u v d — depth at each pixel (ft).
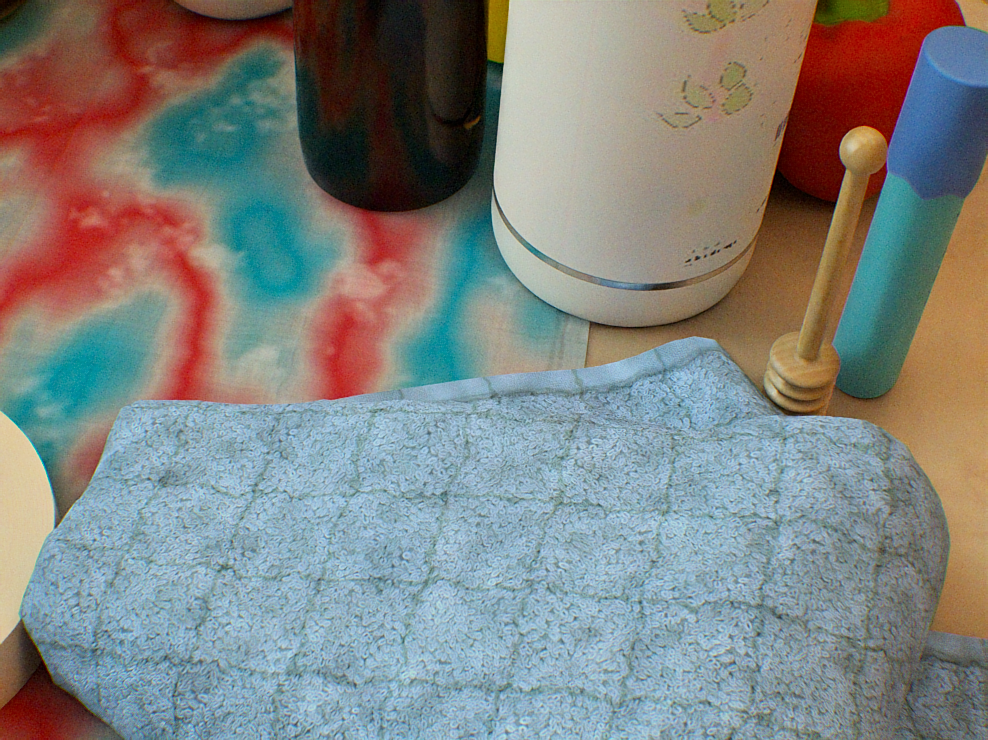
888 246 1.440
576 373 1.585
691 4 1.319
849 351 1.557
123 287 1.661
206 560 1.296
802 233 1.745
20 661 1.333
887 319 1.501
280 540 1.305
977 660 1.383
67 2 1.973
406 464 1.326
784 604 1.166
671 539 1.221
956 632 1.422
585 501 1.262
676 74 1.377
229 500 1.345
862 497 1.233
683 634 1.151
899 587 1.219
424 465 1.321
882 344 1.528
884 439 1.272
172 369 1.590
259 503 1.339
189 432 1.403
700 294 1.616
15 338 1.610
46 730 1.331
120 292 1.656
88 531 1.328
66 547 1.316
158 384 1.577
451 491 1.295
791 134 1.662
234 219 1.729
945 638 1.392
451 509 1.281
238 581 1.277
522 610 1.192
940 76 1.284
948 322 1.667
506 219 1.627
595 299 1.605
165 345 1.612
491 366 1.606
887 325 1.507
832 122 1.628
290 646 1.226
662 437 1.300
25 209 1.731
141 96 1.856
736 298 1.679
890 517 1.235
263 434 1.385
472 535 1.256
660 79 1.382
